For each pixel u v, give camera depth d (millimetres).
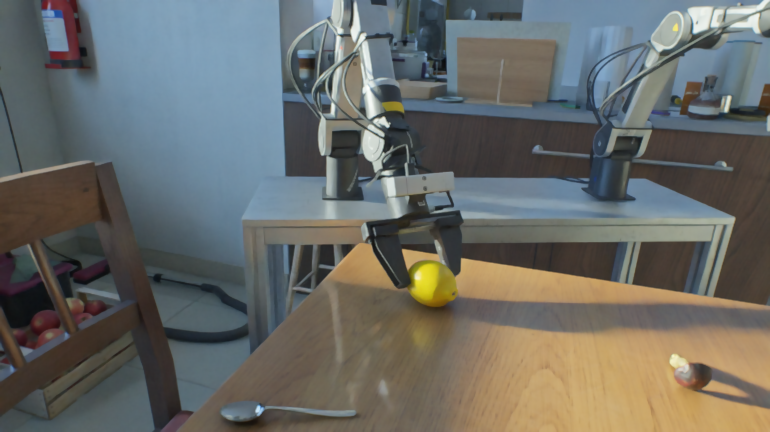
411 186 631
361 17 760
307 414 457
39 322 1537
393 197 684
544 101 1797
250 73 1937
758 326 635
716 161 1532
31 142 2228
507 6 4559
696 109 1522
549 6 2279
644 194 1140
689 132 1531
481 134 1731
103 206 731
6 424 1403
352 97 940
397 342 574
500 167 1746
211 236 2250
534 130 1672
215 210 2197
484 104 1732
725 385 518
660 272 1686
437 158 1807
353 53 773
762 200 1526
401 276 640
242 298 2137
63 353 669
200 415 451
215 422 444
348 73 906
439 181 645
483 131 1726
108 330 735
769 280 1588
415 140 730
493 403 480
